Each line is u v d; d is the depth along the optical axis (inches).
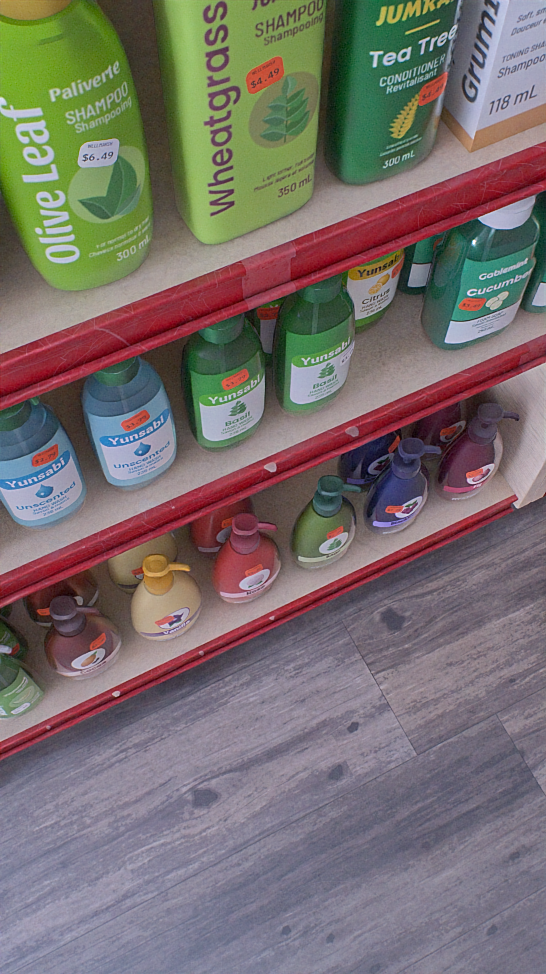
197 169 17.92
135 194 17.68
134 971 39.19
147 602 36.40
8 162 16.05
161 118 21.66
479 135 20.87
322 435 28.56
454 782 42.70
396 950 39.63
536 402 38.73
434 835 41.68
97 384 24.70
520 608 46.42
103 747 43.25
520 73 19.79
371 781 42.68
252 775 42.75
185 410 26.46
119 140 16.39
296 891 40.61
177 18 15.13
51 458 23.80
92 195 17.05
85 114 15.54
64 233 17.63
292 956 39.49
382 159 20.06
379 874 40.94
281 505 43.49
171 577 35.77
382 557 42.39
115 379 22.60
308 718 43.92
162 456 26.39
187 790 42.44
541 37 19.18
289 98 17.39
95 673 38.77
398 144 19.89
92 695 39.49
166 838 41.52
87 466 28.06
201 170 17.92
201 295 20.07
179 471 28.01
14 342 18.86
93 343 19.70
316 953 39.55
